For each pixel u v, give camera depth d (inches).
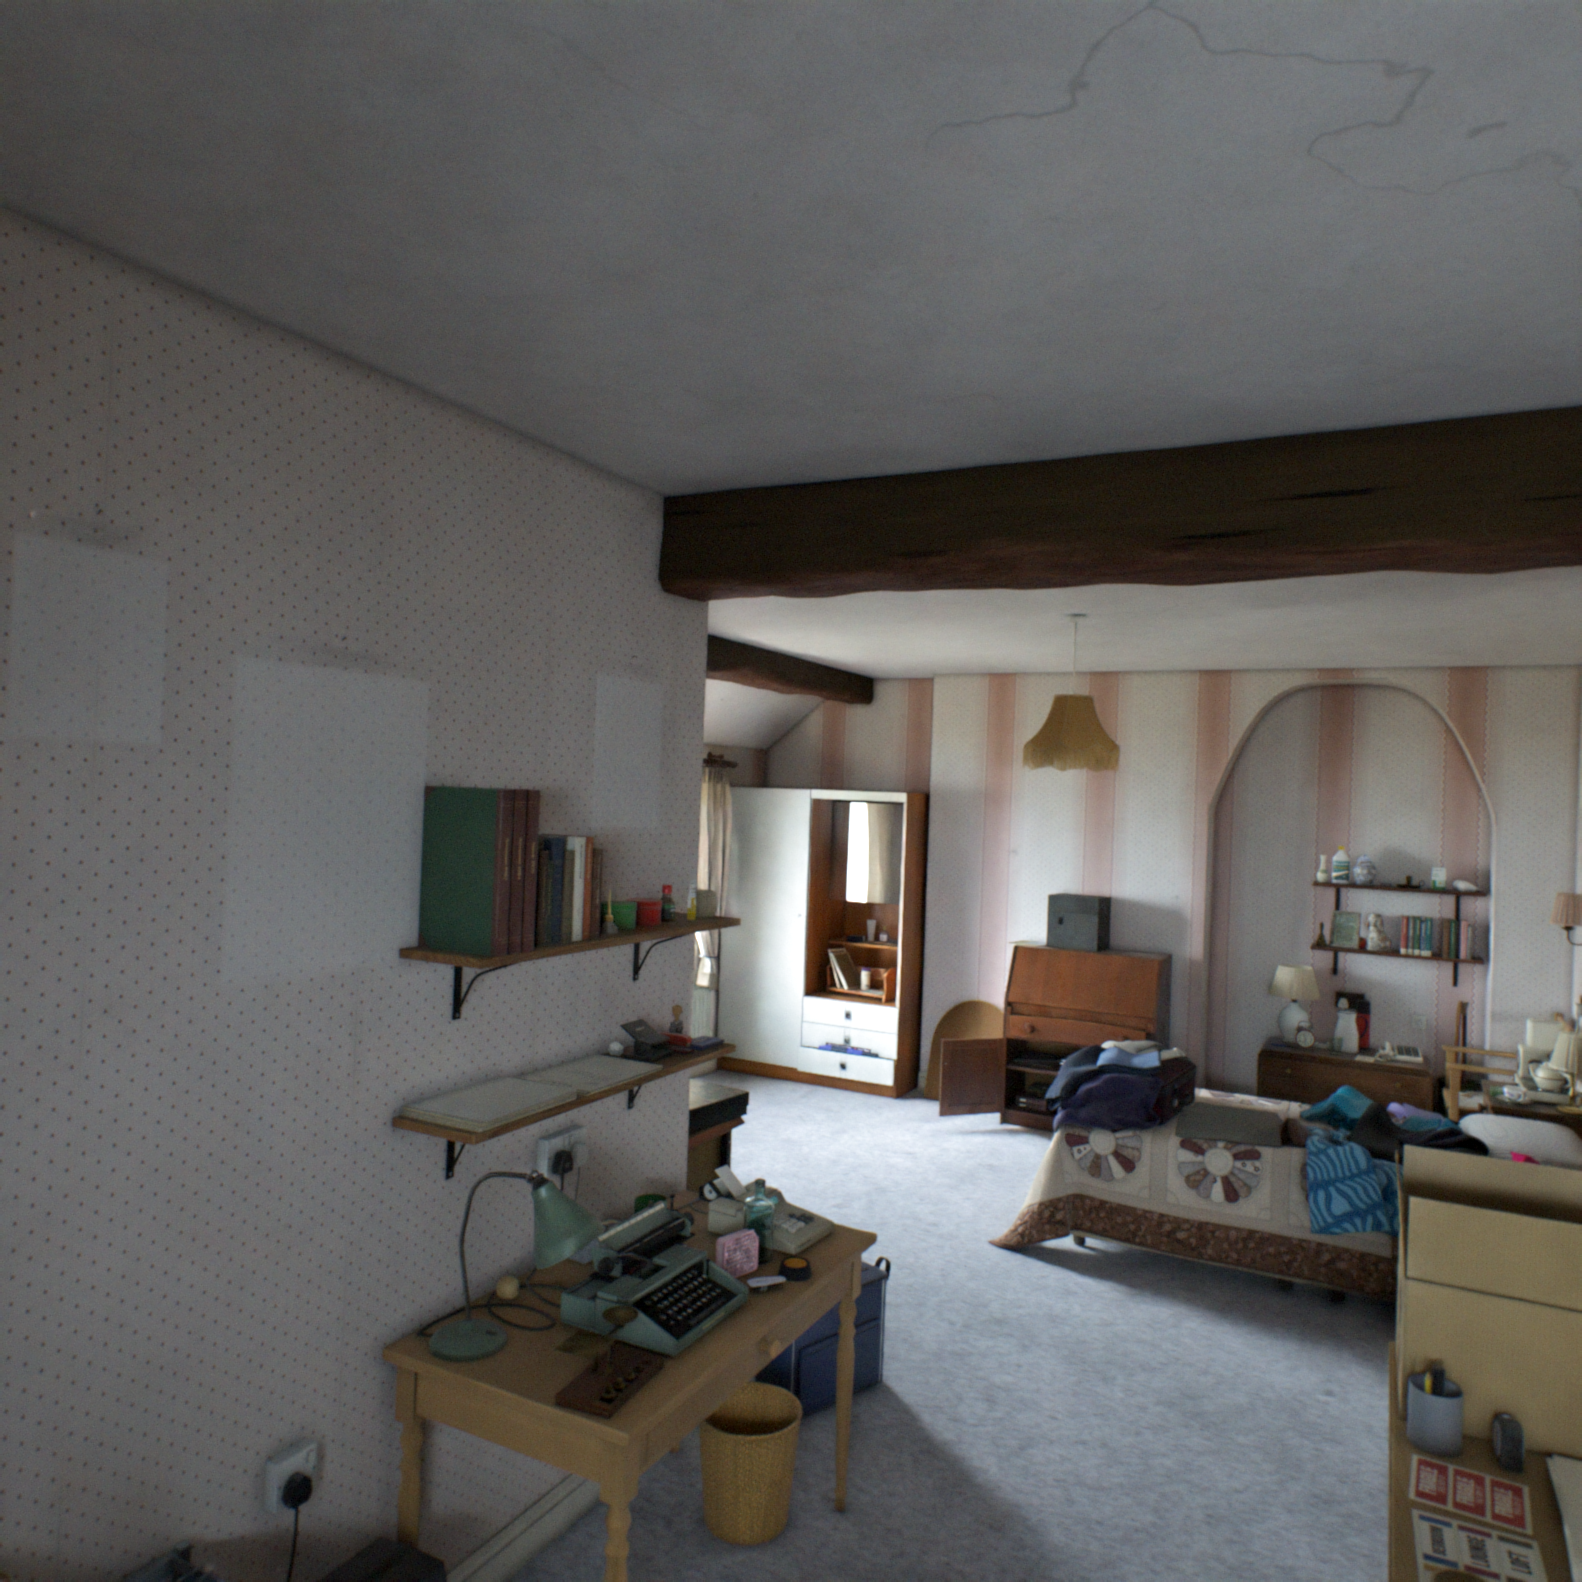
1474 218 59.47
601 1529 111.91
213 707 76.61
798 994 286.58
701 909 121.51
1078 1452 128.32
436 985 95.33
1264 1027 260.36
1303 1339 157.92
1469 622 181.96
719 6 45.57
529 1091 97.66
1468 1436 78.95
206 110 54.09
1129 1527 115.33
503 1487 104.49
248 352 78.17
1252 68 48.13
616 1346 90.23
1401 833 248.92
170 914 74.32
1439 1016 244.71
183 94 52.88
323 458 83.85
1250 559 97.09
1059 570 106.00
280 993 81.89
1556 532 86.71
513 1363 88.54
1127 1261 182.62
